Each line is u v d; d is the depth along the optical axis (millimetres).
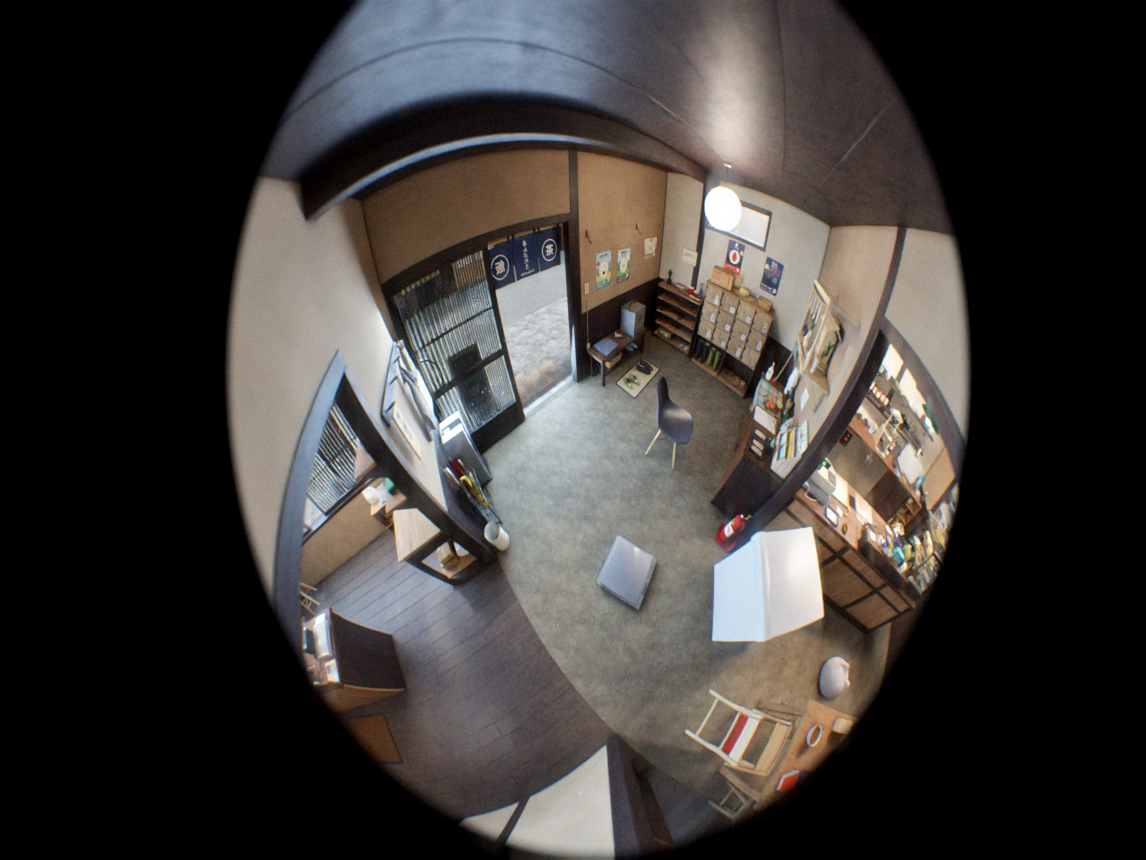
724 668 841
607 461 2423
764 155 759
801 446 1089
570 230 2176
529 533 1831
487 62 275
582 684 926
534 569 1596
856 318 654
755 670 708
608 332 3429
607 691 884
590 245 2474
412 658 649
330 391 290
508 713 646
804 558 743
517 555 1667
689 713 641
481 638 1066
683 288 3438
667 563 1626
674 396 3113
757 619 663
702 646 1043
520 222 1736
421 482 868
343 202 378
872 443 1075
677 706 714
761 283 2450
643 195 2764
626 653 1109
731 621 916
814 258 1640
